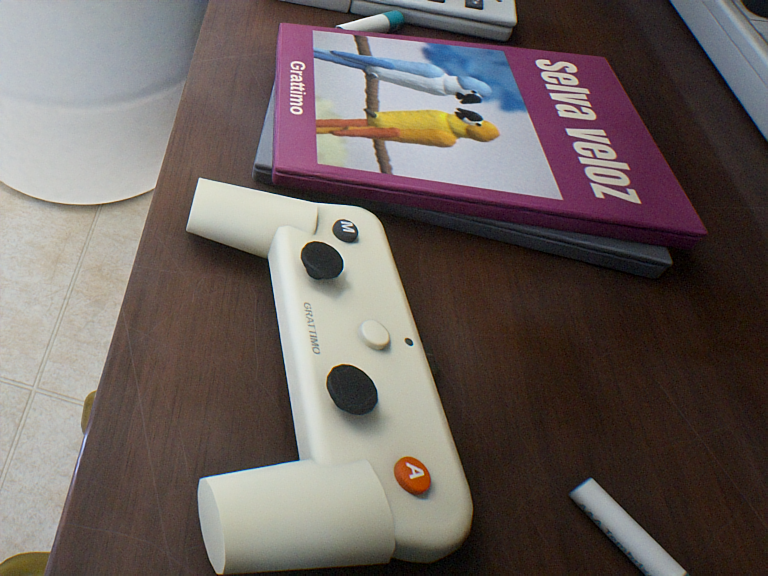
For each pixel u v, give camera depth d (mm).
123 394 279
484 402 271
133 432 267
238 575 229
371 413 244
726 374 277
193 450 261
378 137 352
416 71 394
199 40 474
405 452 235
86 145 1033
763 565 226
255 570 214
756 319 295
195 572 230
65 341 966
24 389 914
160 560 233
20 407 895
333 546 214
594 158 335
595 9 486
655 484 246
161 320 305
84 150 1040
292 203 317
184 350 293
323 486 222
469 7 458
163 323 304
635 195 316
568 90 376
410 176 330
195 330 301
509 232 326
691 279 312
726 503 241
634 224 306
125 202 1165
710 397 270
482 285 313
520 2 497
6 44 939
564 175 327
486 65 396
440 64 398
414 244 332
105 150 1044
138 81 970
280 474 227
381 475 228
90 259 1075
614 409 268
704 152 373
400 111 368
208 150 389
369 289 286
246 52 461
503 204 317
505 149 342
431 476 229
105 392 280
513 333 294
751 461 251
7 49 944
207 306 310
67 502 249
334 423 240
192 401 276
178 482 253
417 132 354
